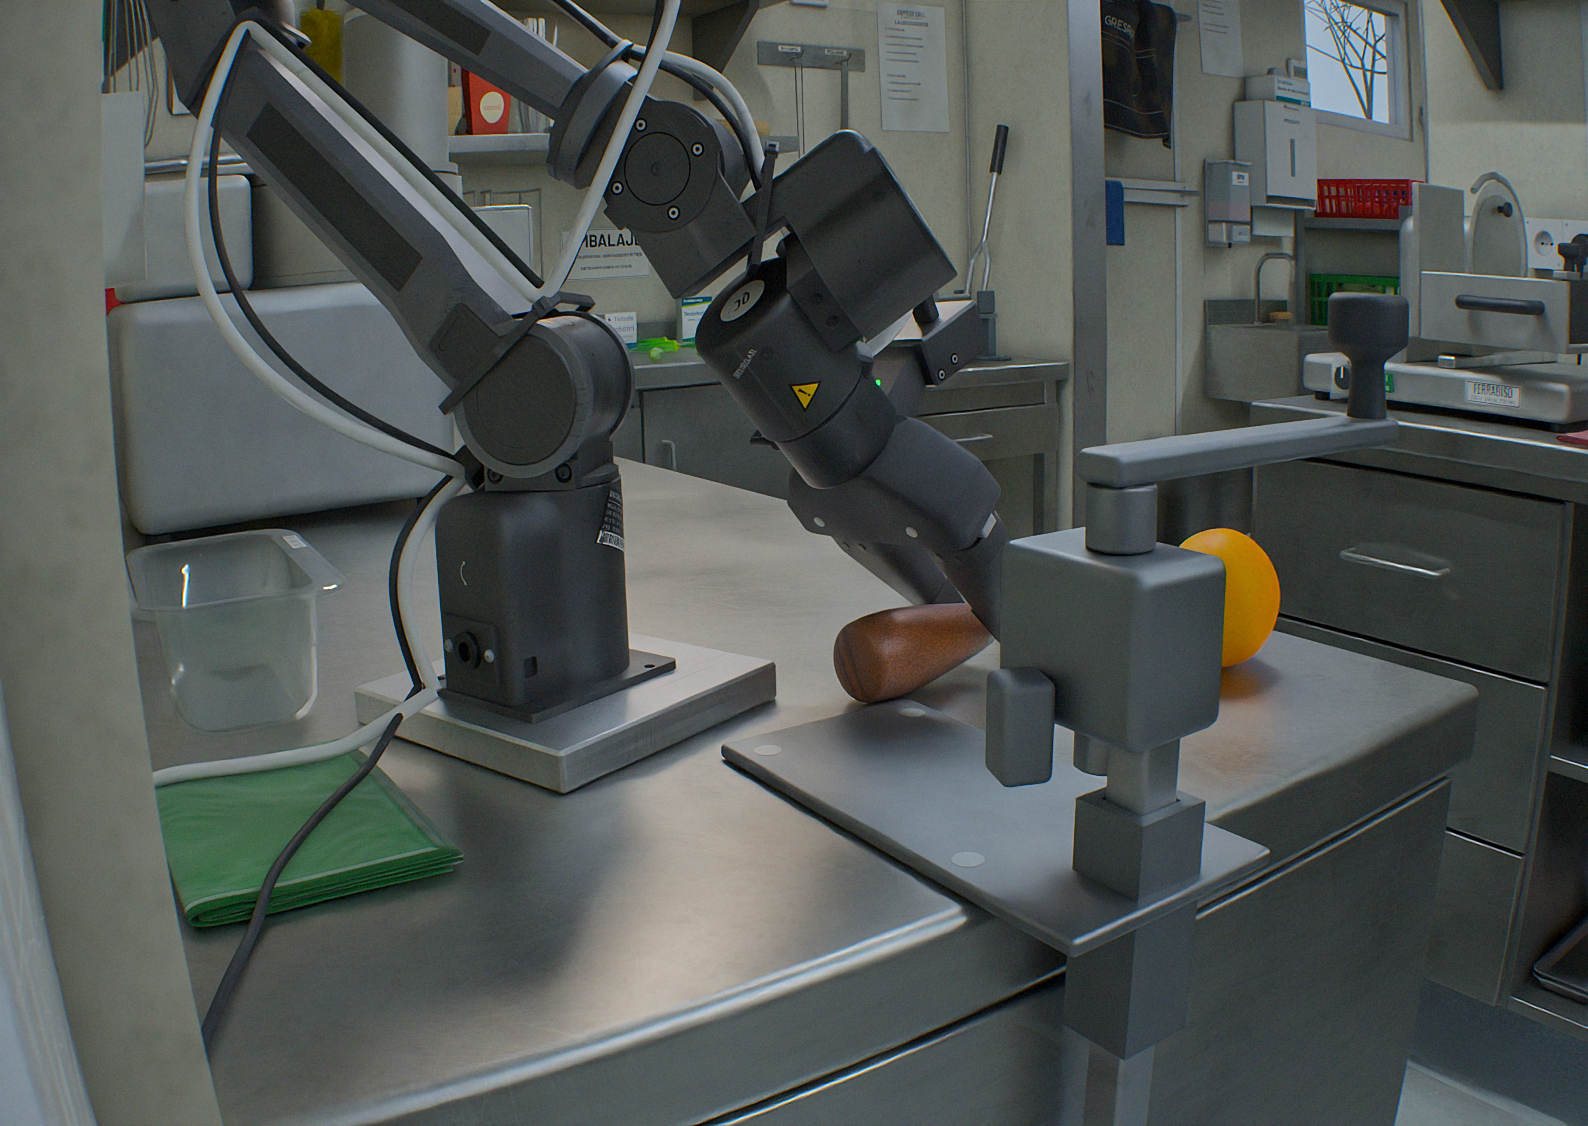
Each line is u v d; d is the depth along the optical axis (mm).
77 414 170
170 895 187
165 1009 188
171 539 1021
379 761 560
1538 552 1493
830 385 566
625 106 536
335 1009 362
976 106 3212
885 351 626
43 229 163
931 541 592
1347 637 1775
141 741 182
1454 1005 1887
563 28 2637
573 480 568
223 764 514
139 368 969
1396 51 4357
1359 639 1758
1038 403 3096
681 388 2446
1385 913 584
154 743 576
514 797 523
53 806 174
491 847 476
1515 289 1546
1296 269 4080
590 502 580
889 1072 413
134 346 965
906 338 617
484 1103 334
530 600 563
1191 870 421
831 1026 396
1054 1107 464
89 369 170
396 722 542
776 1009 383
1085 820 426
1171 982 426
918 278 544
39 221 162
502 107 2363
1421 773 582
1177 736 406
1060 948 390
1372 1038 602
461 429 561
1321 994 562
